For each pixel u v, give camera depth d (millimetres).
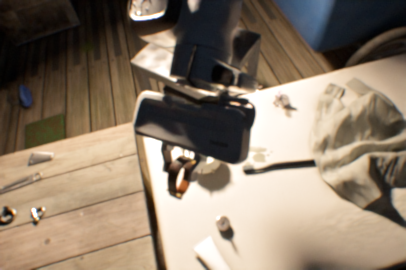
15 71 1895
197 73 377
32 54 1986
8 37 2123
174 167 418
